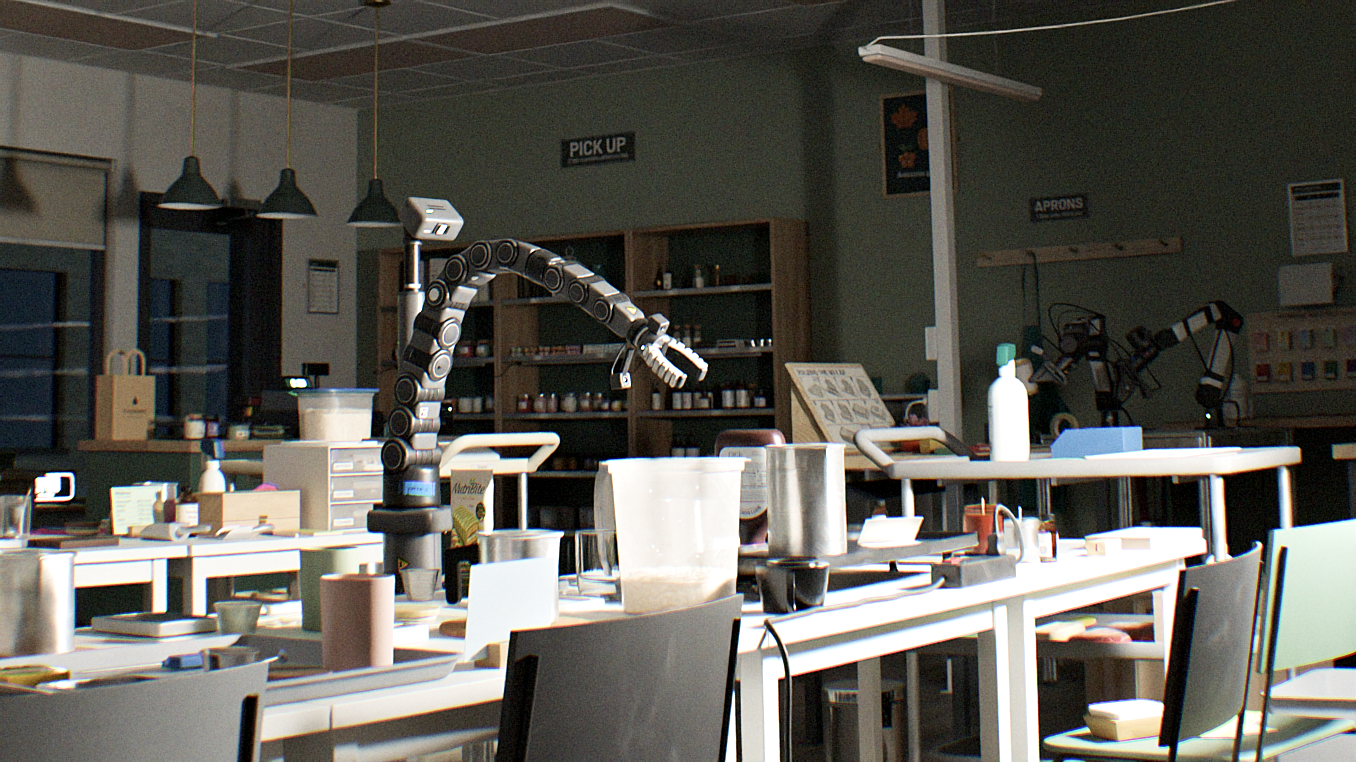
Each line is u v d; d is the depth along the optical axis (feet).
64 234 32.259
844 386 20.632
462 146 36.423
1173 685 7.721
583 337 34.157
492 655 6.879
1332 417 24.488
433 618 8.472
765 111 32.789
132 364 32.805
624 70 34.385
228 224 35.417
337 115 37.621
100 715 4.908
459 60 32.778
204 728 5.232
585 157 34.750
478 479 9.642
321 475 15.104
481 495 9.586
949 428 22.976
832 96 32.102
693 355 10.370
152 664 6.668
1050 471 12.745
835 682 16.100
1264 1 28.207
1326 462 26.662
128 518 14.284
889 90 31.520
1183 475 12.416
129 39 30.436
